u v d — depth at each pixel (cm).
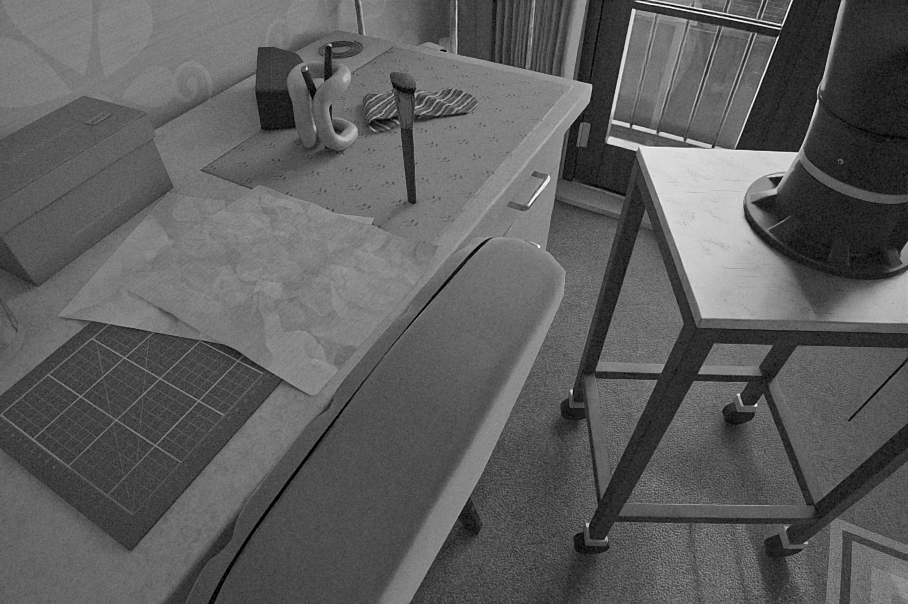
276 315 52.8
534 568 107.3
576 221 184.1
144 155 64.1
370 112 80.1
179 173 72.0
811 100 141.1
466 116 81.9
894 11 42.5
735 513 94.0
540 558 108.7
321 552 32.1
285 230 62.6
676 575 105.9
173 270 58.1
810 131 60.0
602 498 94.3
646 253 172.7
